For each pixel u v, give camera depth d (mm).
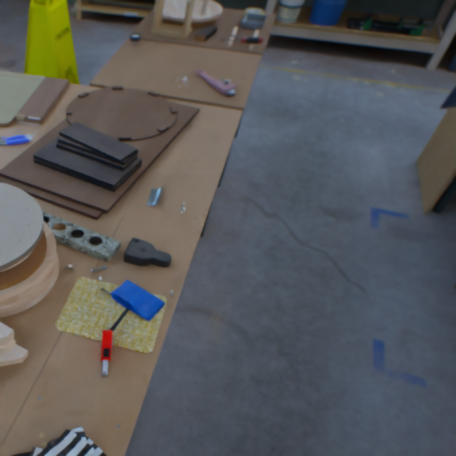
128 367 1109
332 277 2314
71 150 1627
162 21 2610
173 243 1396
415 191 2768
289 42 4291
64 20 2728
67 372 1102
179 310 2188
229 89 2013
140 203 1527
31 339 1168
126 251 1331
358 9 4214
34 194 1549
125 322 1196
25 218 1256
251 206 2698
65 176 1593
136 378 1088
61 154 1628
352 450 1728
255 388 1907
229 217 2635
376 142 3133
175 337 2084
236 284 2292
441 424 1791
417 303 2194
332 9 3859
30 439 993
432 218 2601
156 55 2315
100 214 1478
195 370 1969
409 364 1972
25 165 1641
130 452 1736
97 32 4529
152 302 1218
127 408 1037
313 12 3966
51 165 1612
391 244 2466
